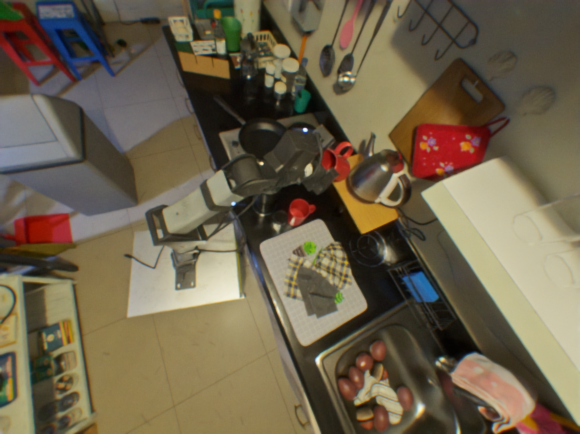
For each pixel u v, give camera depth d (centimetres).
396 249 91.7
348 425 67.8
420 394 86.2
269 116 109.2
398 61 66.3
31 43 184.0
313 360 73.1
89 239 151.6
